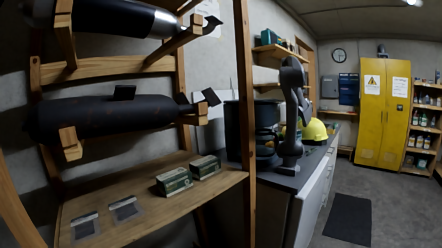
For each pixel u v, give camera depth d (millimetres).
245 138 562
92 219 311
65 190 421
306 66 3026
